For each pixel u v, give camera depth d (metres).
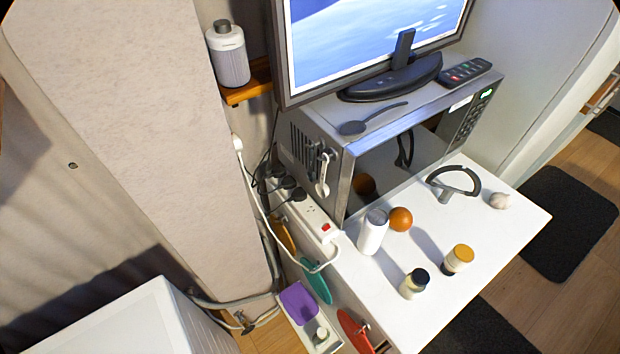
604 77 0.877
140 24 0.335
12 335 0.790
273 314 1.320
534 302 1.439
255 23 0.625
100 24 0.312
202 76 0.422
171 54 0.377
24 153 0.517
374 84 0.611
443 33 0.713
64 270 0.744
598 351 1.287
